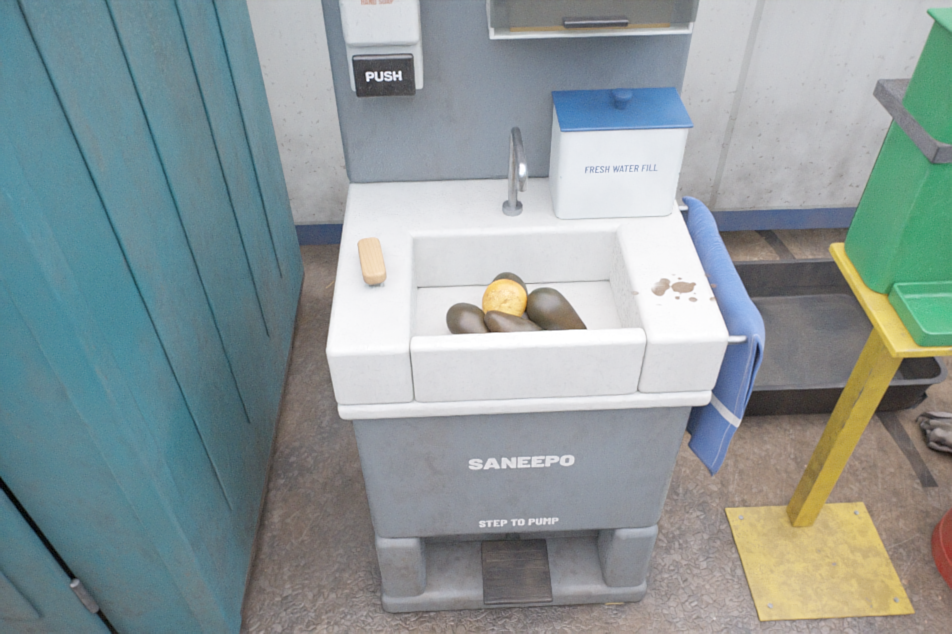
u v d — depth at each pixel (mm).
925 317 1096
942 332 1041
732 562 1773
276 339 1984
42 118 889
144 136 1181
